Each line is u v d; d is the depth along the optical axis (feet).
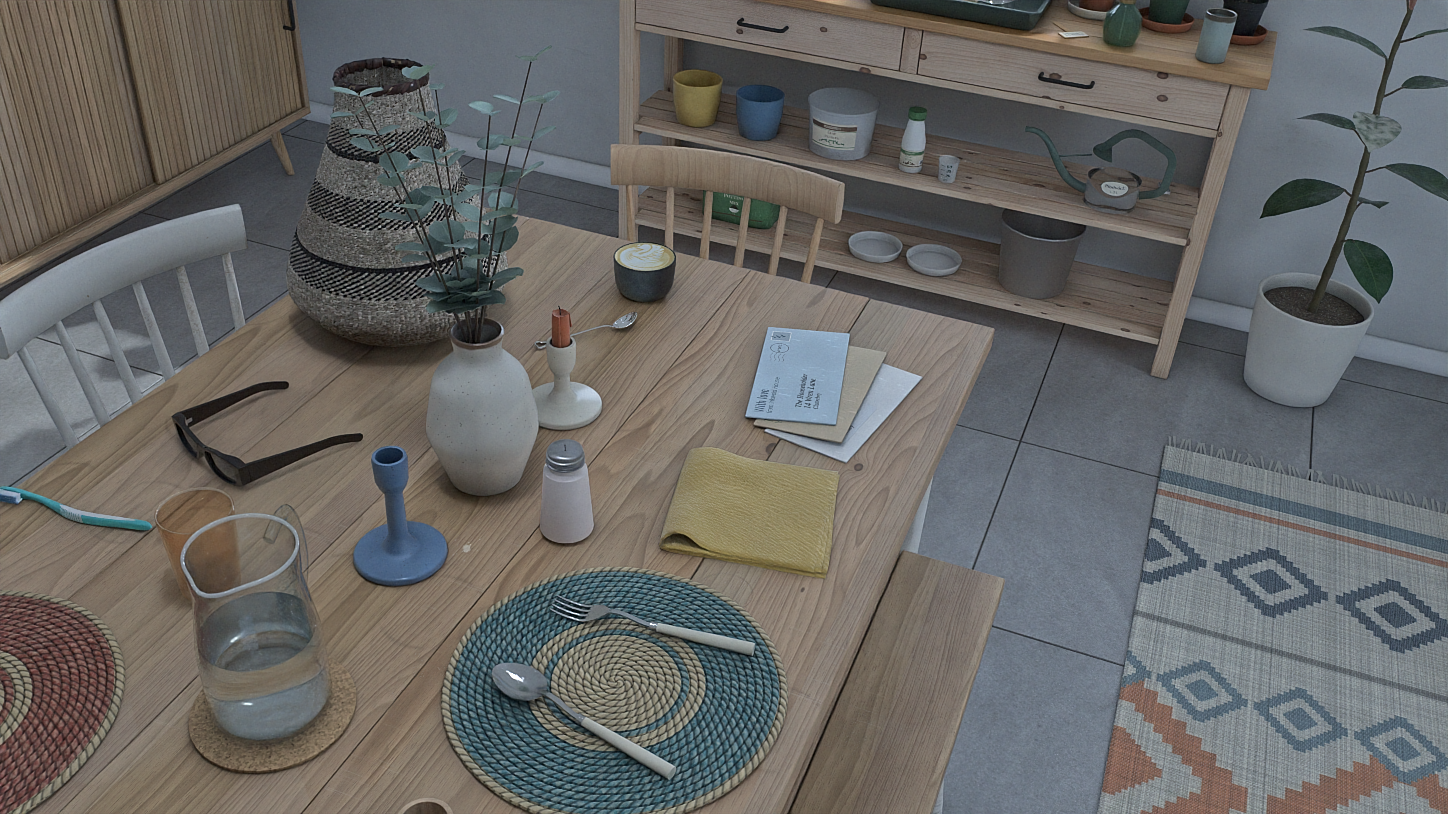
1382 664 7.745
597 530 4.625
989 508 8.795
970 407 9.775
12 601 4.174
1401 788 6.985
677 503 4.713
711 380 5.444
